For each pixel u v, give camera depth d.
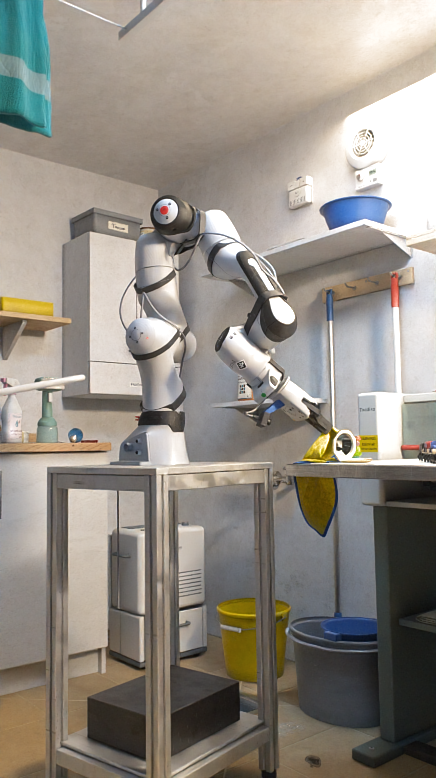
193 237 1.839
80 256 3.177
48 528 1.763
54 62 2.470
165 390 1.804
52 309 3.034
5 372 3.101
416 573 2.071
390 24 2.275
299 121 2.901
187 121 2.933
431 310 2.369
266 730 1.808
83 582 2.644
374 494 1.987
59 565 1.745
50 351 3.248
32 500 2.538
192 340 1.911
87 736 1.738
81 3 2.144
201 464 1.788
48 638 1.740
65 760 1.679
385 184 2.542
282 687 2.507
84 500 2.672
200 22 2.249
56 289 3.290
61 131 3.009
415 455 2.085
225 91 2.689
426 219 2.399
